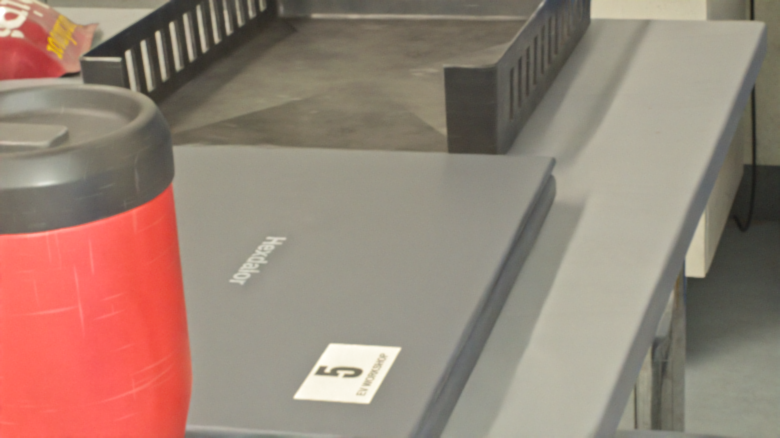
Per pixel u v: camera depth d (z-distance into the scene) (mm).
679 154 980
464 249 789
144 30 1094
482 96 947
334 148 1014
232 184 894
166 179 502
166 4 1128
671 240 857
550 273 825
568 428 675
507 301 796
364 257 786
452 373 690
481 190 863
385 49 1222
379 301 737
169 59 1132
